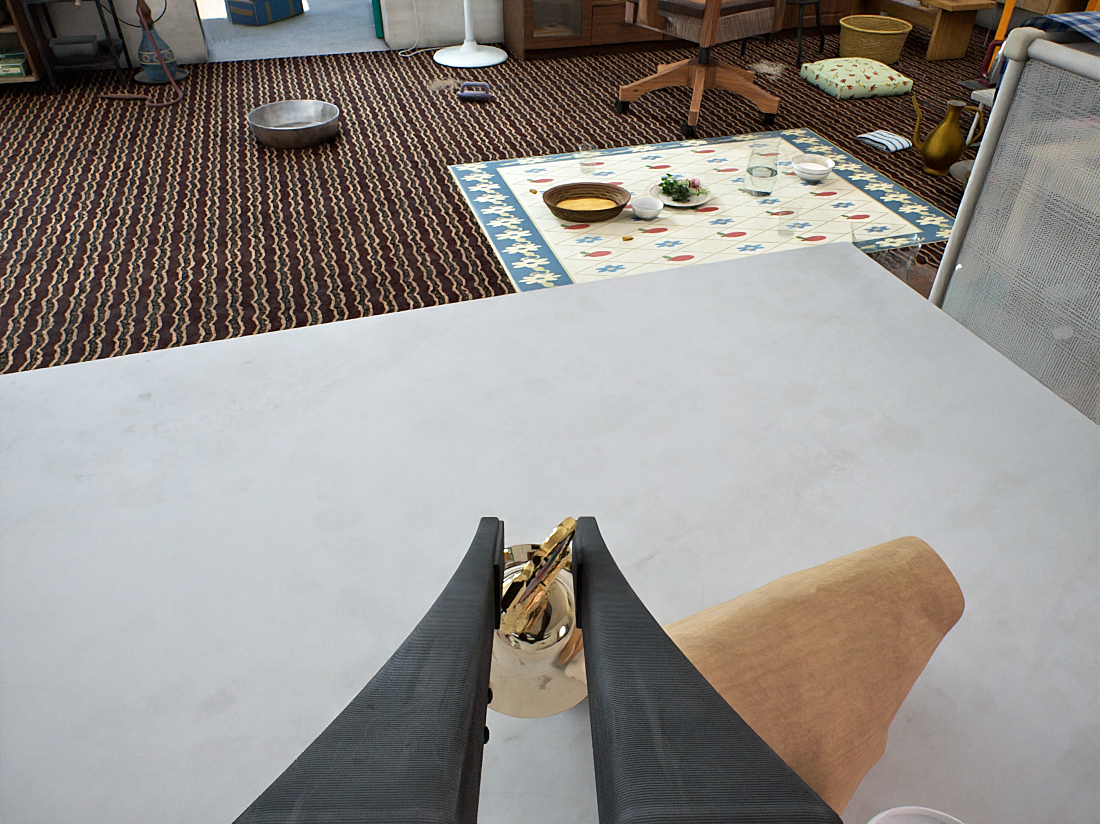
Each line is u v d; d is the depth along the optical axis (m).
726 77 3.503
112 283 2.368
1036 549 0.500
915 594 0.349
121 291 2.333
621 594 0.133
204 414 0.594
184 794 0.373
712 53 4.469
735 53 4.475
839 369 0.651
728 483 0.543
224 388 0.619
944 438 0.584
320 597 0.463
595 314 0.713
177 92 3.791
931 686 0.423
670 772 0.092
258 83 3.919
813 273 0.778
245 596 0.463
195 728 0.399
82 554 0.486
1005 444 0.579
